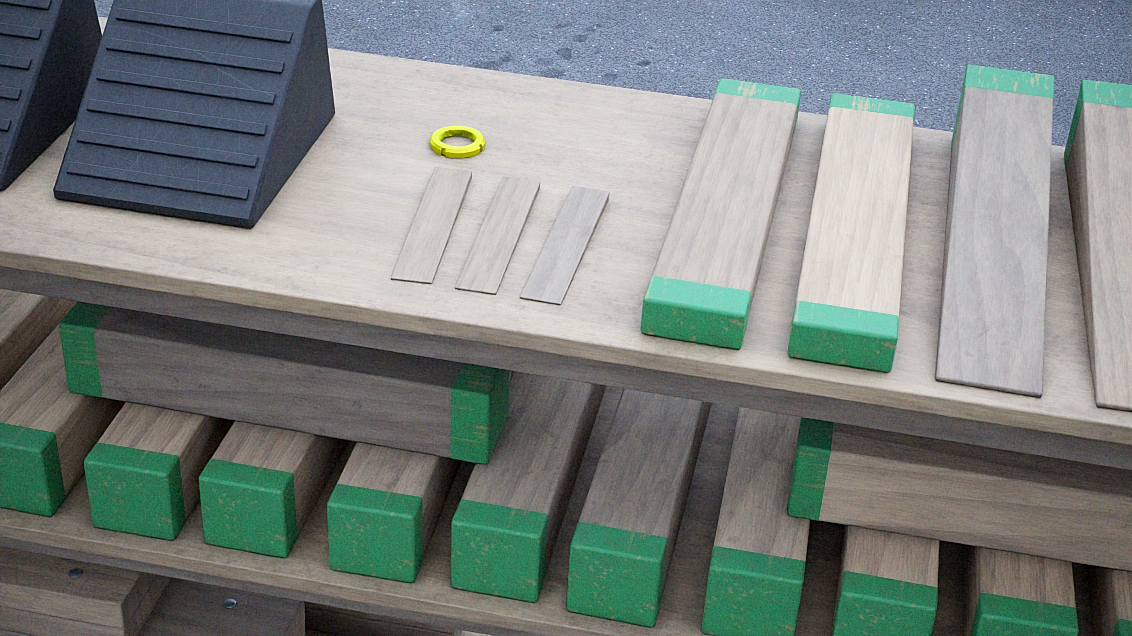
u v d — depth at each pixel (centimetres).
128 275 149.4
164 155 158.1
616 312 147.3
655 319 143.2
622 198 164.2
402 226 157.7
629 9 416.4
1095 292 148.3
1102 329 144.9
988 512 158.9
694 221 153.6
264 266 150.7
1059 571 159.3
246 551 169.0
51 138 167.1
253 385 168.9
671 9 417.7
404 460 168.3
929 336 146.5
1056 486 155.9
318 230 156.3
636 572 159.0
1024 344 143.5
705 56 395.6
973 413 139.2
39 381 176.3
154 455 167.0
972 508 159.0
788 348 142.3
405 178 165.4
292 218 157.9
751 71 390.0
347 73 184.2
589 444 186.3
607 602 162.0
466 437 166.6
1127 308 146.9
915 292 152.4
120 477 166.0
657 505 164.4
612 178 167.4
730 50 399.1
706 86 382.2
